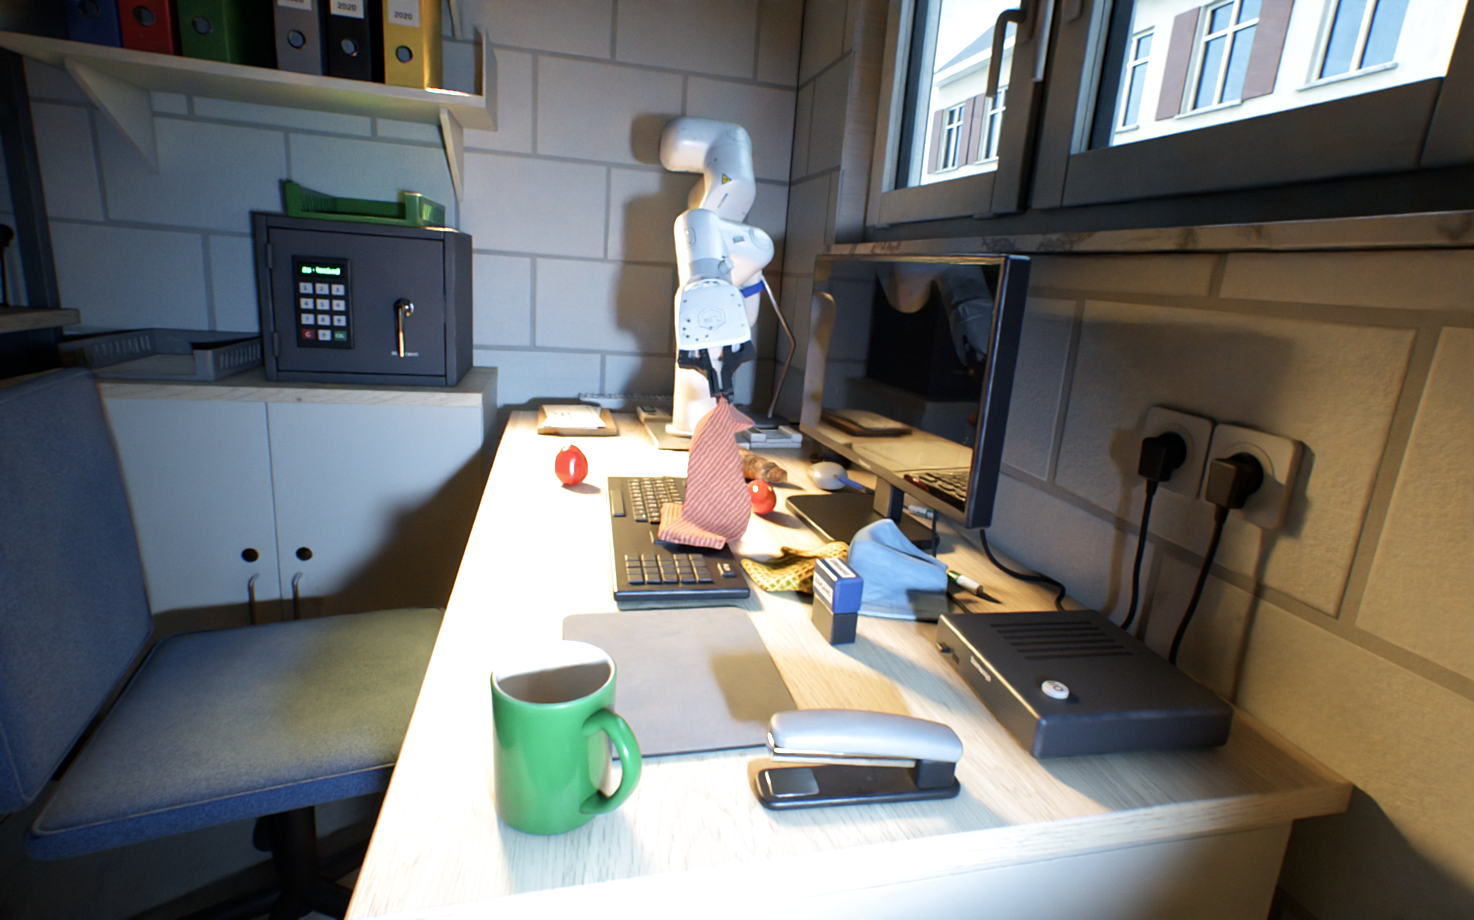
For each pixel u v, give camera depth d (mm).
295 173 1736
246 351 1620
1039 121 1082
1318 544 603
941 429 878
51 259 1643
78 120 1613
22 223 1593
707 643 699
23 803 785
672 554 878
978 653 643
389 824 453
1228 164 750
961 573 930
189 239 1715
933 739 506
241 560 1531
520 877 422
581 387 2026
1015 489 1007
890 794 504
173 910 1198
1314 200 684
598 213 1927
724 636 715
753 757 544
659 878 430
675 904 437
